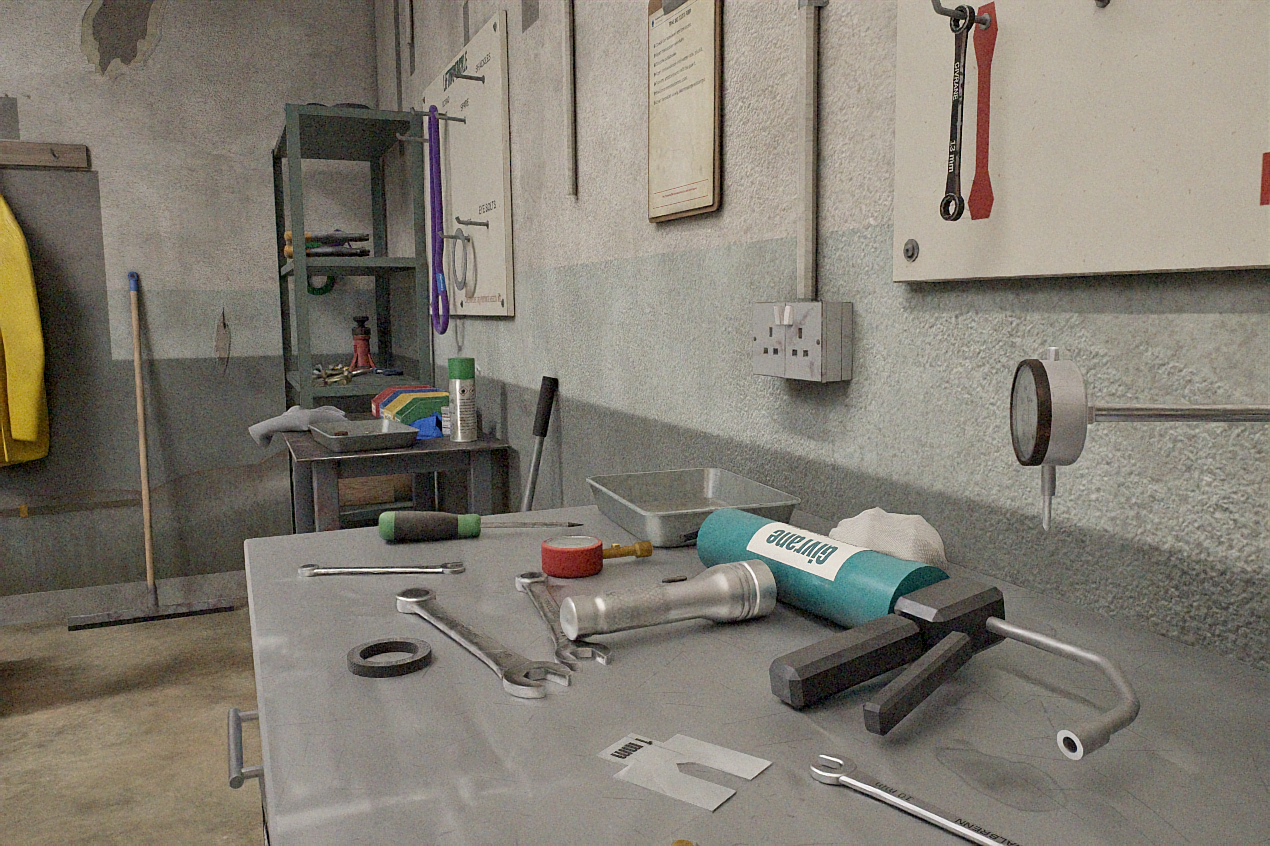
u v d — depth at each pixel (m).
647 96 1.495
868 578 0.671
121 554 3.685
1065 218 0.749
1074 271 0.744
